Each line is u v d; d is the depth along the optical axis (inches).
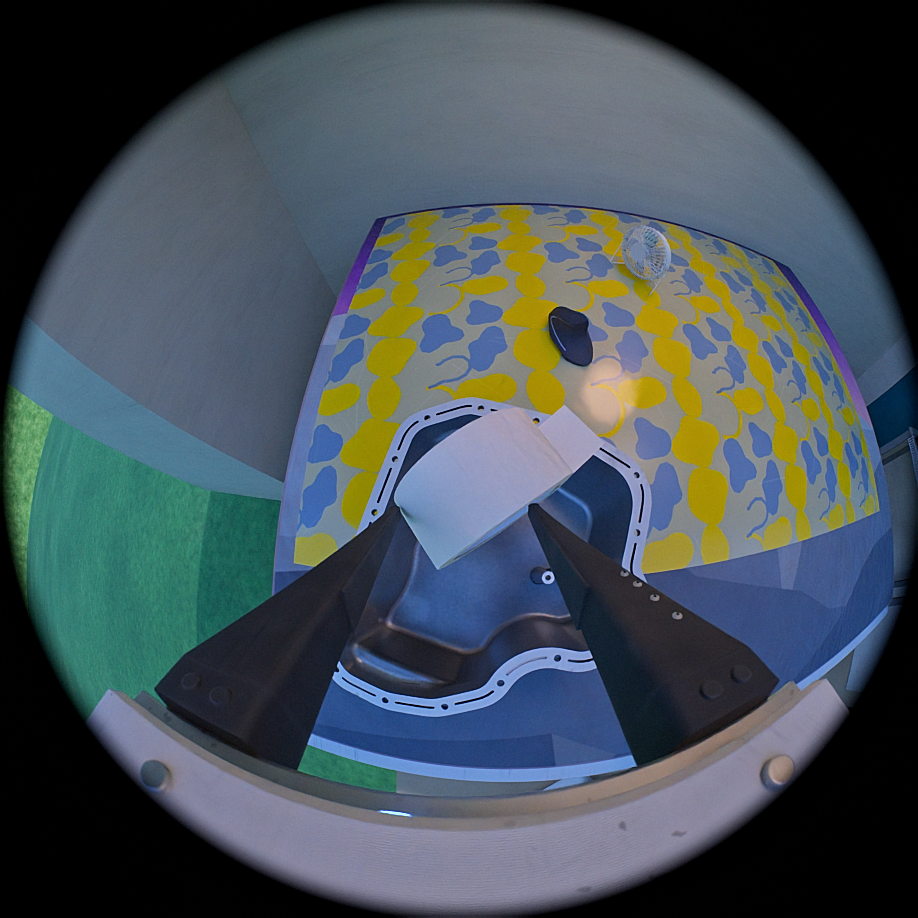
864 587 8.29
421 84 15.12
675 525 14.73
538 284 22.02
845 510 11.63
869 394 29.72
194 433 23.62
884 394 22.98
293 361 40.15
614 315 20.19
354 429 19.21
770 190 14.49
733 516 14.19
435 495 5.20
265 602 2.40
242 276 26.53
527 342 19.99
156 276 14.77
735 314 19.43
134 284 12.58
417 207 32.82
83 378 11.07
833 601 9.57
